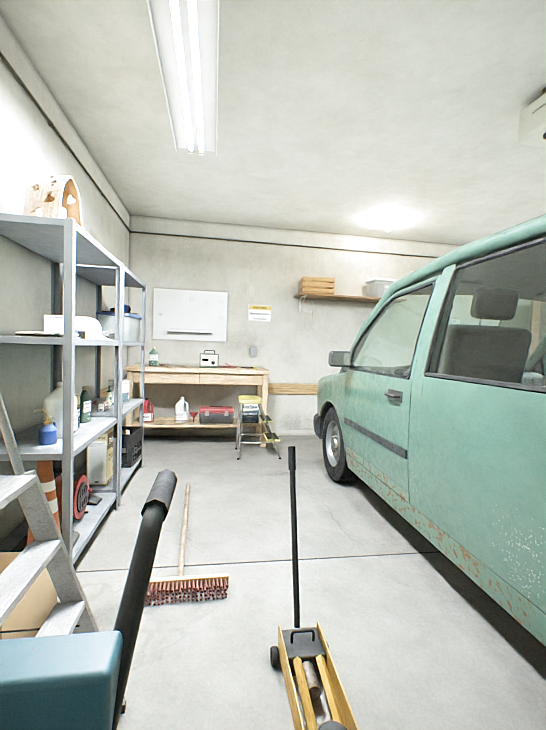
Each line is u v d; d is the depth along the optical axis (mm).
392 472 2211
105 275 2907
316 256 5022
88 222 3150
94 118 2643
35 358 2285
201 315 4801
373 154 2981
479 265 2037
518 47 1898
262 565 2040
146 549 438
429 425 1821
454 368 2040
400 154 2965
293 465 1638
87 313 3192
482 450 1460
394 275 5216
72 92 2375
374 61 2026
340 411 3094
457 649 1510
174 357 4798
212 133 2323
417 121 2535
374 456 2455
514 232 1493
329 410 3513
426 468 1843
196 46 1614
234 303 4882
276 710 1226
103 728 338
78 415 2238
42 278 2346
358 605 1748
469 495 1533
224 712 1213
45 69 2182
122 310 2637
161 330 4732
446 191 3605
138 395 4676
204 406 4574
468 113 2431
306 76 2157
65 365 1715
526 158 2952
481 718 1226
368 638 1549
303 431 5131
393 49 1941
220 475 3433
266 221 4659
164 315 4727
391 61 2022
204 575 1821
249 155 3071
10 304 1988
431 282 2062
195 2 1417
